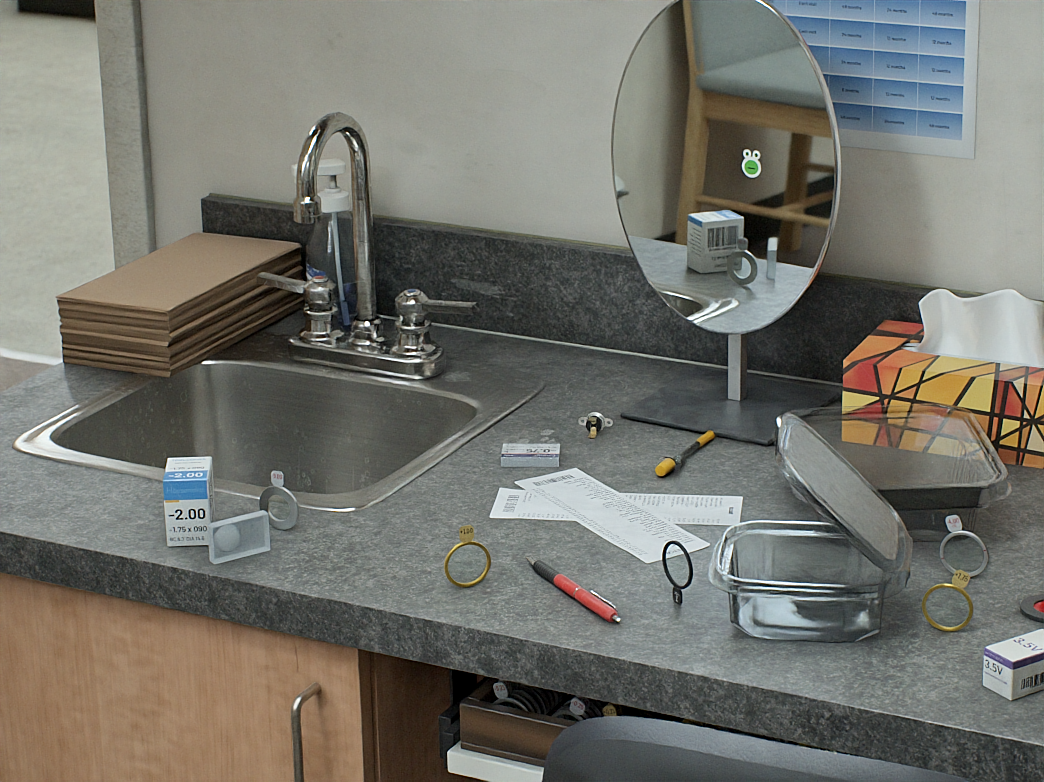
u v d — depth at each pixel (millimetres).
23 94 7113
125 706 2231
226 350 2617
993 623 1995
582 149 2565
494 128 2603
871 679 1911
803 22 2417
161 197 2819
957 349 2352
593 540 2158
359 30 2640
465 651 2016
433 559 2129
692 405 2433
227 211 2761
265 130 2730
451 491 2264
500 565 2115
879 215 2442
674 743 1687
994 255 2402
